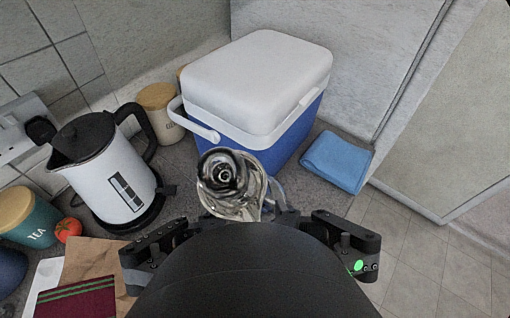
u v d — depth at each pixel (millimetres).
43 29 328
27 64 332
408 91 476
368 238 103
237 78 376
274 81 374
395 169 1413
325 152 587
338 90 601
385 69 481
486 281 1159
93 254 411
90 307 350
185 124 455
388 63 467
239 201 137
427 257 1267
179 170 559
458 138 1013
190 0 546
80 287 369
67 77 400
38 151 415
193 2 557
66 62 384
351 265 98
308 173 564
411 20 380
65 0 331
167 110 482
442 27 355
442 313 1059
